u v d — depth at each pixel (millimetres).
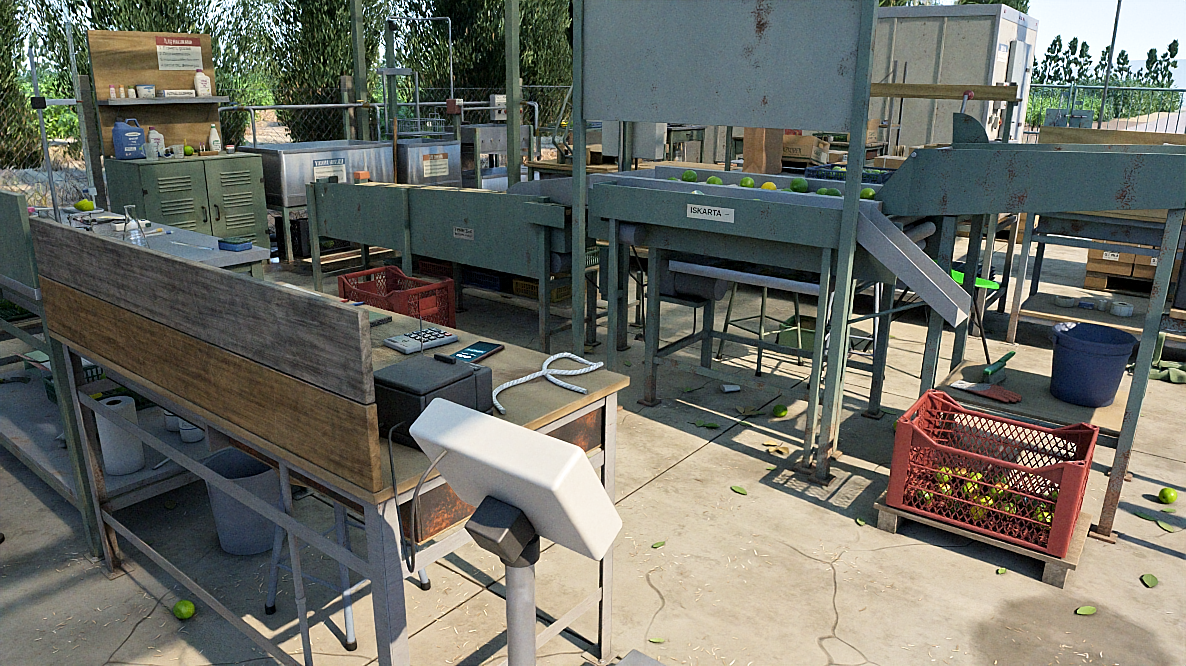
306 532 1477
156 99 5686
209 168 5710
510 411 1587
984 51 9161
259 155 5997
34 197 9145
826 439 2854
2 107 7827
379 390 1430
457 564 2378
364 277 5543
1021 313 4455
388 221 4681
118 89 5626
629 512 2685
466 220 4272
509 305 5179
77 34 7719
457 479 1007
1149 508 2720
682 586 2287
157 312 1609
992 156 2511
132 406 2441
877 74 9970
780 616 2158
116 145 5525
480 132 7753
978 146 2983
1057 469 2220
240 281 1366
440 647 2021
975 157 2547
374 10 10364
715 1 2744
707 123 2873
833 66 2549
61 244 1870
